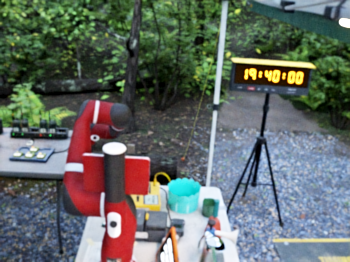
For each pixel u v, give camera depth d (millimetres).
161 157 3721
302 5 1054
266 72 2756
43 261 2631
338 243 2938
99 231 1841
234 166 4191
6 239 2829
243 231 3075
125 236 1445
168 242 1588
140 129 5093
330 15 796
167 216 1842
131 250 1482
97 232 1833
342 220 3256
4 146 2698
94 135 2004
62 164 2484
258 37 9585
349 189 3797
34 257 2655
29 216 3133
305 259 2752
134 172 1382
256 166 3099
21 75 6090
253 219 3247
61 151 2655
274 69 2745
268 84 2791
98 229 1855
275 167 4204
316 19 1187
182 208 2000
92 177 1399
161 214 1831
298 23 1340
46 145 2750
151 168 3651
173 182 2111
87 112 1596
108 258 1450
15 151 2581
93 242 1757
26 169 2392
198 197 2026
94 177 1399
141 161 1366
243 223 3187
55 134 2849
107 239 1440
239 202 3492
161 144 4651
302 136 5109
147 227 1745
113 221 1396
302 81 2770
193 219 1975
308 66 2692
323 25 1142
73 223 3064
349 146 4855
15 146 2708
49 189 3545
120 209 1393
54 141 2824
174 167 3667
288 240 2968
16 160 2502
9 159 2494
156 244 1770
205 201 2035
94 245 1738
